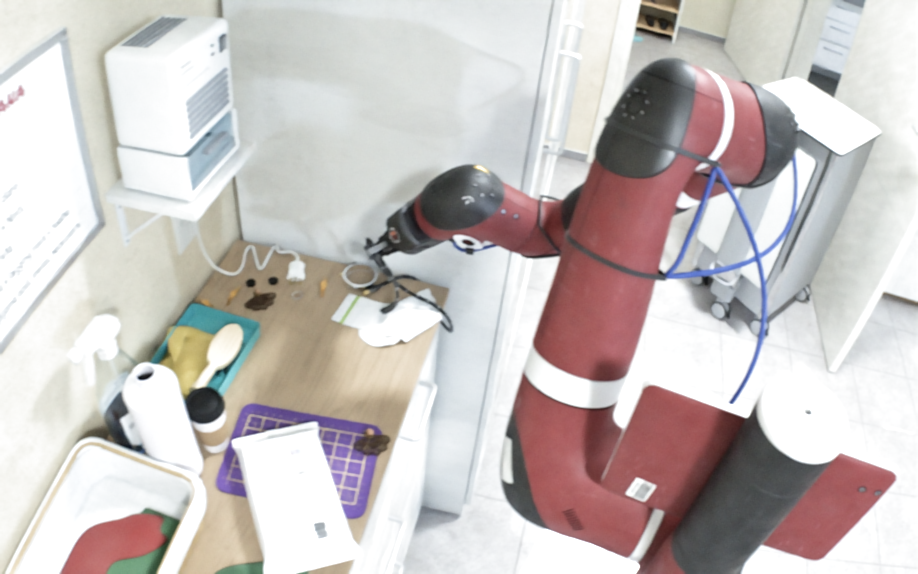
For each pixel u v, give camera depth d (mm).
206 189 968
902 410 2421
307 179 1324
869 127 2260
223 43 893
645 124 602
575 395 687
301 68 1164
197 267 1316
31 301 805
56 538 883
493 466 2136
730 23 4760
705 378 2473
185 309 1301
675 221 3158
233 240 1457
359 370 1219
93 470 973
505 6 1014
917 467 2213
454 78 1118
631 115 613
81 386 980
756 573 1901
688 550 598
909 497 2112
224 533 964
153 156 898
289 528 939
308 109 1218
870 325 2778
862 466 513
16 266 758
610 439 724
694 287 2834
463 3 1026
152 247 1127
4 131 676
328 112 1214
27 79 690
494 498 2054
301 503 971
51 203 806
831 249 2729
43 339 861
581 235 658
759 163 665
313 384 1187
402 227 1022
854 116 2306
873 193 2363
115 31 855
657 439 588
